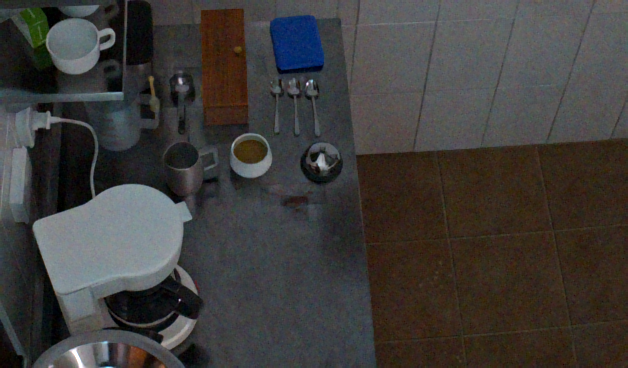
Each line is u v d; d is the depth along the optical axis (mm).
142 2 2457
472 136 3376
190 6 2866
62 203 2309
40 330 2029
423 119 3294
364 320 2143
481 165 3393
